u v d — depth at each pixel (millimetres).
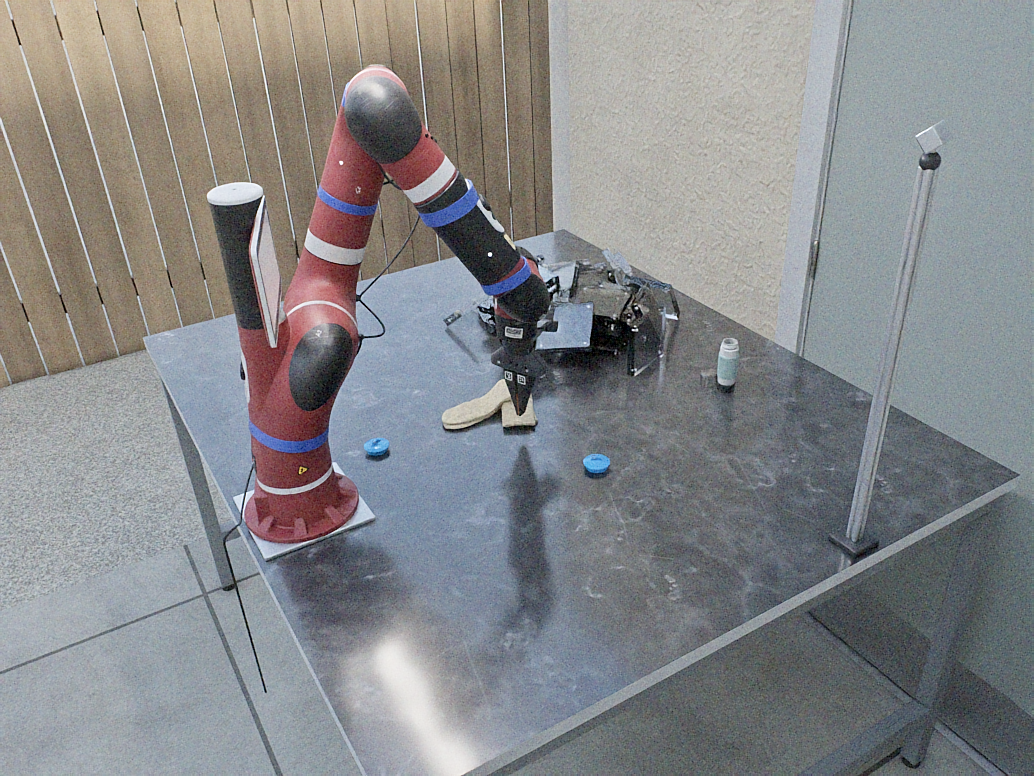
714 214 2374
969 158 1715
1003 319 1755
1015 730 2036
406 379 2077
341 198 1537
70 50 3504
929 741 2100
